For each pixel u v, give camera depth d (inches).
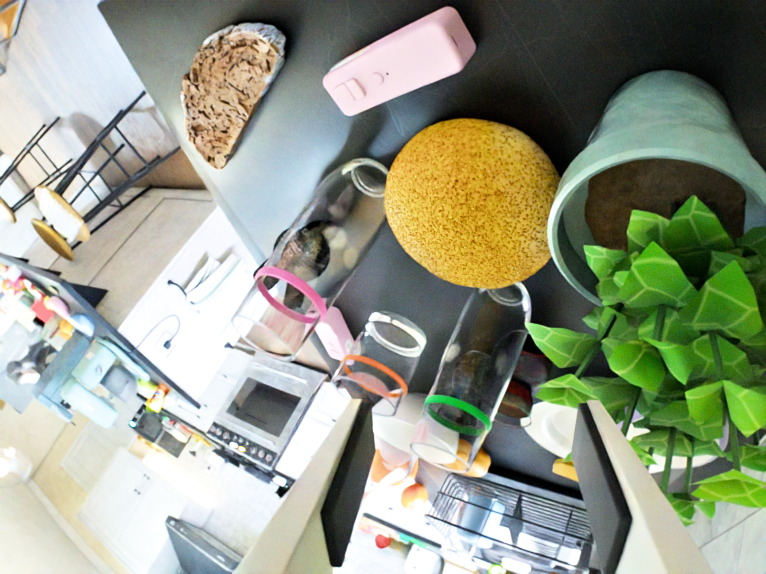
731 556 14.86
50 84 86.60
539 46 8.95
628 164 7.05
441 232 11.05
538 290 15.30
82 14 64.36
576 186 6.90
